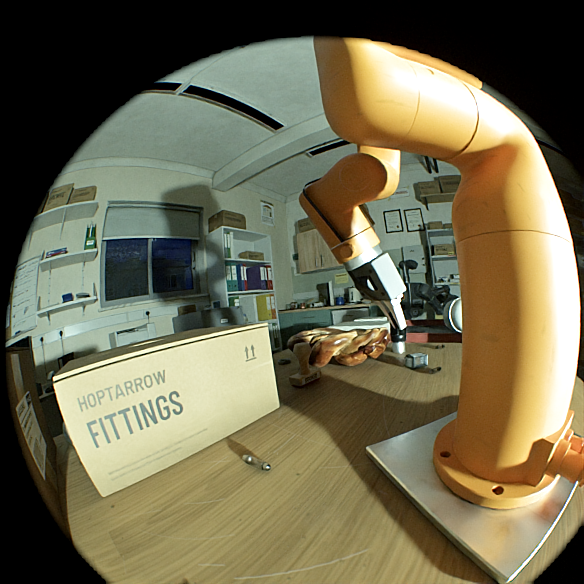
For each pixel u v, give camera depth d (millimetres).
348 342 454
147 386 168
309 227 3105
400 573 76
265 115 1260
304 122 1486
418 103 59
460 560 70
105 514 91
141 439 158
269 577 81
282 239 3511
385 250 2935
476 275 107
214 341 230
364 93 60
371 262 316
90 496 101
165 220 1877
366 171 226
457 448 140
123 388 148
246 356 267
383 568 82
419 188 2281
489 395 108
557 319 71
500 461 101
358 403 304
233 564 87
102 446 123
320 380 415
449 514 101
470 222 99
